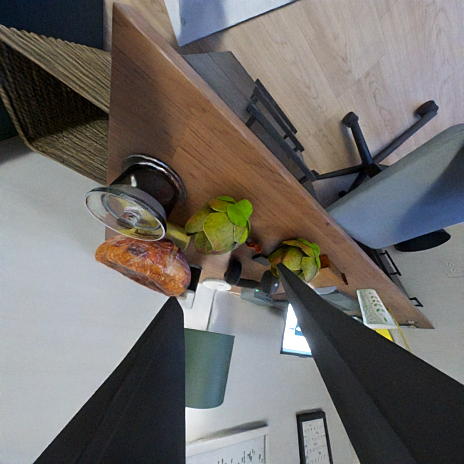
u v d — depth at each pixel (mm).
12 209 454
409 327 878
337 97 658
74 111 569
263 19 523
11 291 393
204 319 679
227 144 183
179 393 56
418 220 580
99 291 499
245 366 708
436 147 396
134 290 560
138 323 528
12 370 350
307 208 250
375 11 484
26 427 333
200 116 163
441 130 703
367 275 421
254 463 561
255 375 721
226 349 478
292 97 677
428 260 1017
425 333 891
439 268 964
